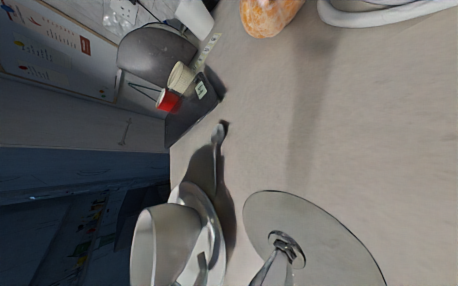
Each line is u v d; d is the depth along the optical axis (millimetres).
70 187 1117
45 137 524
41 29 451
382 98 58
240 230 94
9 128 472
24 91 584
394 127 53
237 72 155
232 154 123
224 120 149
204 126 182
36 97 600
